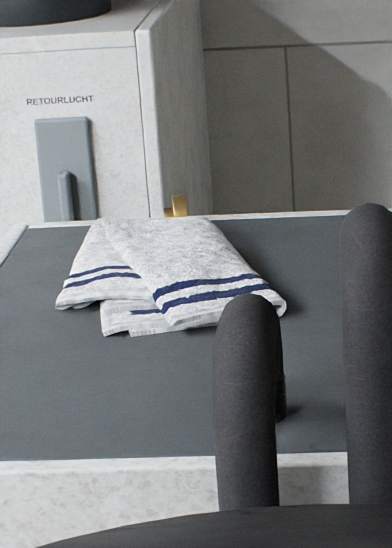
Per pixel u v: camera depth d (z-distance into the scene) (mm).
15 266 1461
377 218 970
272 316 1021
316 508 901
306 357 1198
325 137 2305
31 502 1041
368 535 840
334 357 1195
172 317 1258
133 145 1751
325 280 1369
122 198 1774
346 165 2318
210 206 2286
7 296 1379
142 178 1764
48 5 1780
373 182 2325
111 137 1749
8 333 1288
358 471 967
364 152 2310
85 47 1715
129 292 1309
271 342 990
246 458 963
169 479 1030
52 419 1113
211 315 1261
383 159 2312
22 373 1201
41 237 1546
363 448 958
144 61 1717
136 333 1263
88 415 1116
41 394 1158
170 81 1863
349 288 940
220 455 970
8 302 1363
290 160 2320
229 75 2280
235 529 866
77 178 1758
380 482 964
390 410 948
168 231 1410
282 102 2290
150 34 1707
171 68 1876
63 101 1737
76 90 1732
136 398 1141
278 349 1068
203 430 1080
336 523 866
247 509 908
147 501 1036
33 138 1754
